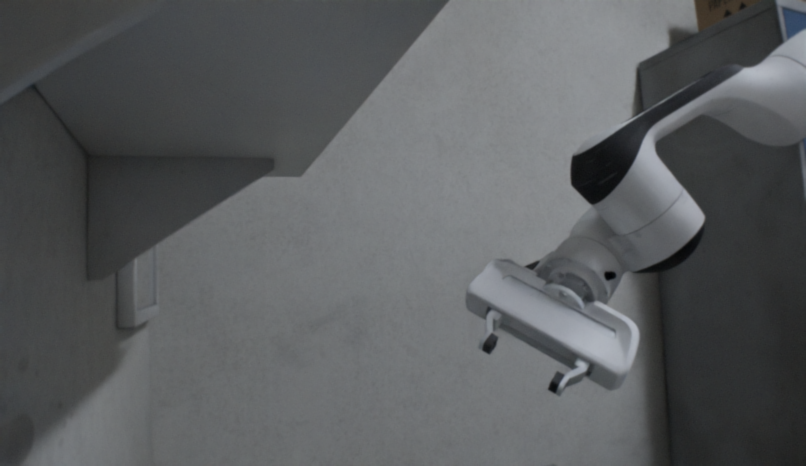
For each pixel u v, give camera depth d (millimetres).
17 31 138
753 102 710
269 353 1350
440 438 1457
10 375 342
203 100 459
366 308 1434
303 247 1401
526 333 701
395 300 1460
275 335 1358
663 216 694
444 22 1591
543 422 1553
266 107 485
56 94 421
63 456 462
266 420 1331
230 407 1310
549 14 1705
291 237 1395
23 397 366
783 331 1312
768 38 1336
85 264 604
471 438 1483
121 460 789
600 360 649
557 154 1660
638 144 695
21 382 364
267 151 645
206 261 1328
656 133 709
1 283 335
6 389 332
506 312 692
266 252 1373
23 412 363
